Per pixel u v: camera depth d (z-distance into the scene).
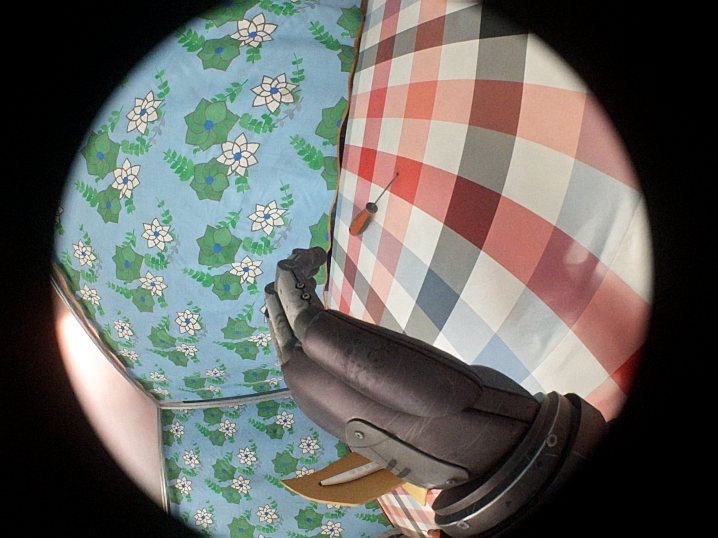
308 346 0.059
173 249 0.363
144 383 0.496
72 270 0.211
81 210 0.179
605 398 0.054
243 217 0.401
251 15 0.143
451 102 0.149
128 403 0.883
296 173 0.377
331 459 0.626
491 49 0.083
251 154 0.335
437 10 0.097
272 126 0.324
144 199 0.263
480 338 0.172
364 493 0.189
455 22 0.092
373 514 0.426
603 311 0.067
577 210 0.080
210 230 0.385
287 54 0.226
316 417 0.070
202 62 0.171
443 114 0.163
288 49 0.219
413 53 0.160
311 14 0.177
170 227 0.330
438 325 0.224
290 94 0.280
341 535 0.345
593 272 0.075
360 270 0.385
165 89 0.172
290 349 0.072
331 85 0.301
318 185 0.407
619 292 0.056
